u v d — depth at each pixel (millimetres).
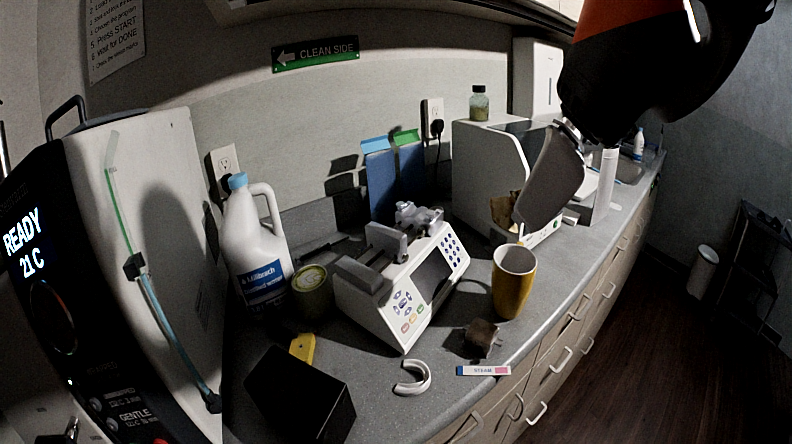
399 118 835
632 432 766
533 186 235
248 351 444
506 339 439
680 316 1163
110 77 341
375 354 445
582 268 557
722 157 950
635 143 1175
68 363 81
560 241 663
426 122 873
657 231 1691
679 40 112
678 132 1328
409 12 733
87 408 95
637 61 151
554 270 570
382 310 435
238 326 498
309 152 722
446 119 930
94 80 307
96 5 239
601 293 849
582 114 220
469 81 931
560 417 995
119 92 372
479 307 514
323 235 800
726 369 631
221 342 412
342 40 663
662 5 110
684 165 1331
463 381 384
